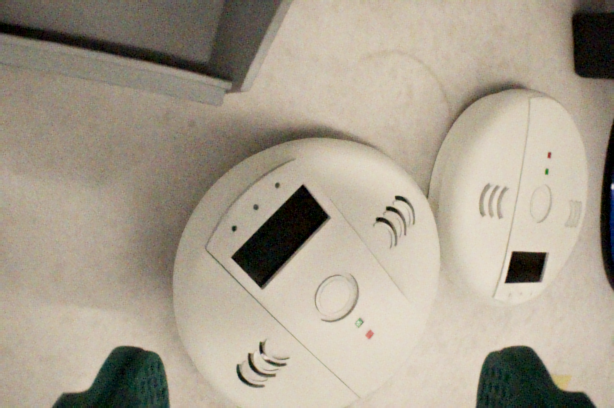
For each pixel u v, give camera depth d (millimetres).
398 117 209
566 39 260
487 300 226
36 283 150
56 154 147
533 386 94
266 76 178
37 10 131
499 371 106
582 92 275
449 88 220
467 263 212
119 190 160
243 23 139
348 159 171
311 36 184
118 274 165
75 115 148
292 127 187
